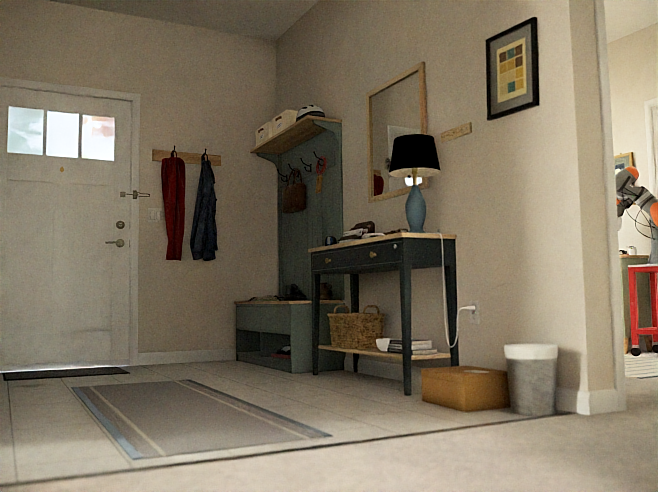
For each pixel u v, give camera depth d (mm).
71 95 4799
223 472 1775
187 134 5185
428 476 1704
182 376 4085
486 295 3109
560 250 2703
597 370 2588
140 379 3948
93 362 4714
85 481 1693
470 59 3256
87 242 4779
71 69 4813
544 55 2806
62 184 4721
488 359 3084
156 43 5127
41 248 4630
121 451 2036
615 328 2634
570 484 1601
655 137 5321
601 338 2613
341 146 4463
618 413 2550
